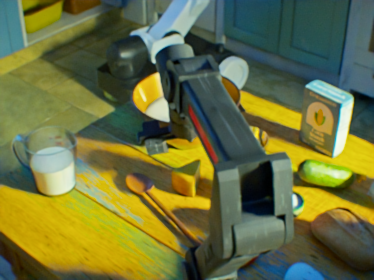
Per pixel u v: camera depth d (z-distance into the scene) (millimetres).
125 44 2740
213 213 656
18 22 3164
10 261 1267
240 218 630
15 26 3158
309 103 1295
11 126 2803
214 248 678
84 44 3537
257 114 1464
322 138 1308
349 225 1021
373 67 2775
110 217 1156
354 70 2862
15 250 1110
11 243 1107
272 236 646
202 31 3504
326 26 2907
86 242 1098
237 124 689
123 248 1086
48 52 3443
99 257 1067
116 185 1238
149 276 1029
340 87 3023
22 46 3253
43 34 3403
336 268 1041
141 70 2862
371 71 2800
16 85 3132
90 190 1224
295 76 3201
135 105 1278
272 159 629
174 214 1164
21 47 3250
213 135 675
